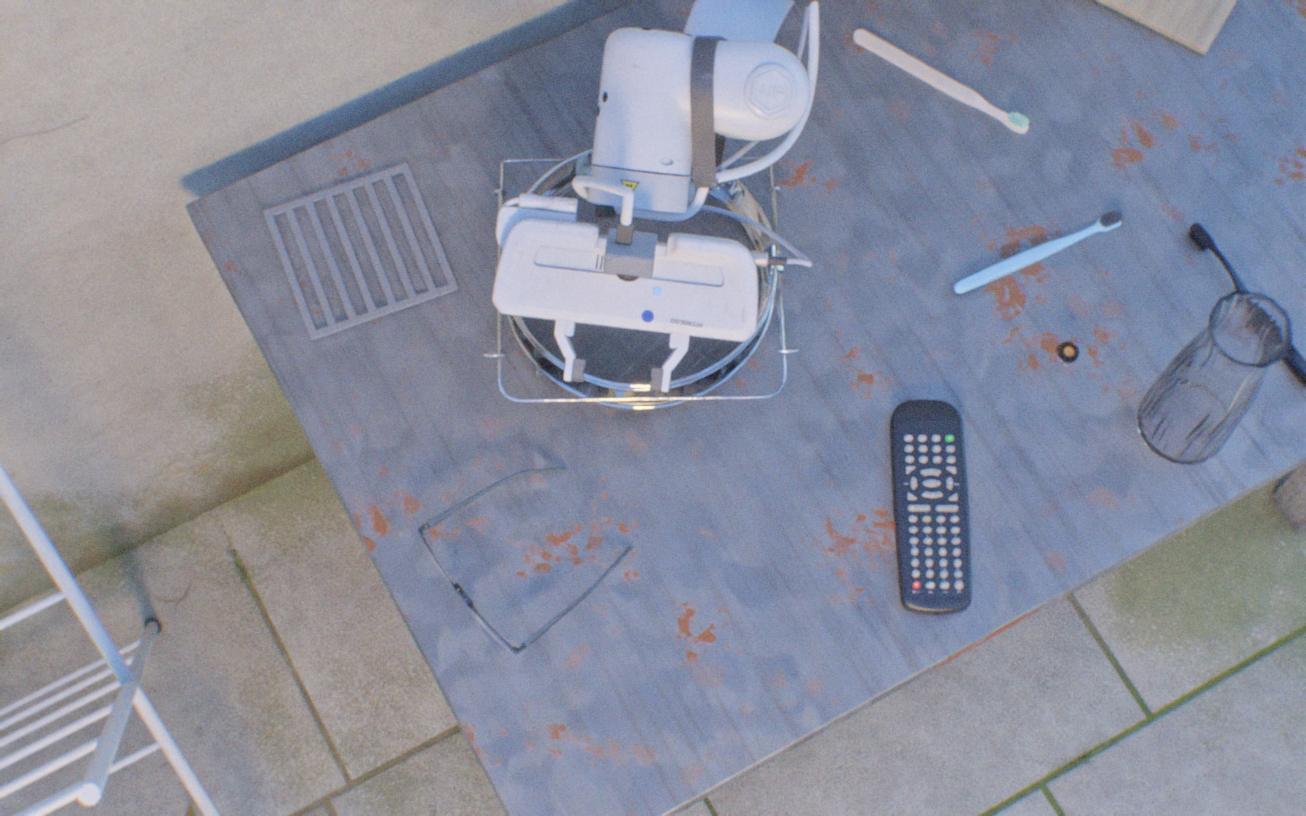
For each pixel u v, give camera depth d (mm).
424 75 1912
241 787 2381
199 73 1724
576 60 1883
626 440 1733
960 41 1905
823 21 1909
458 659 1652
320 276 1786
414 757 2402
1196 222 1835
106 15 1594
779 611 1676
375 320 1771
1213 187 1850
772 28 1586
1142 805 2406
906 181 1843
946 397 1758
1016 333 1785
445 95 1864
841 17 1912
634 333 1771
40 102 1645
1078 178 1850
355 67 1840
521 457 1724
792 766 2411
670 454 1729
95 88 1667
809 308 1789
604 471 1721
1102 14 1922
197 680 2431
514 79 1873
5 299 1868
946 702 2448
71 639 2446
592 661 1654
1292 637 2500
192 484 2426
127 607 2464
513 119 1856
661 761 1623
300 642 2453
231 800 2375
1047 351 1779
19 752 1625
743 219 1553
